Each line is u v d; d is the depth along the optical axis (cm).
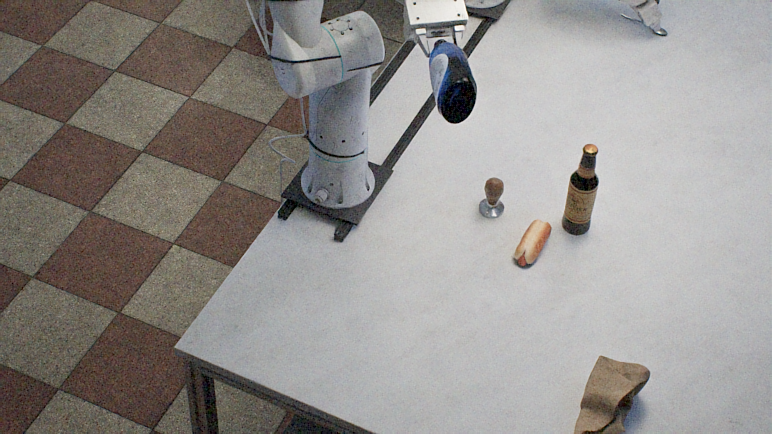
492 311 255.9
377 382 242.6
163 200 398.9
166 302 370.6
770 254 269.7
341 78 246.2
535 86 304.6
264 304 254.8
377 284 259.6
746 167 288.0
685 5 329.3
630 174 284.9
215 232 390.4
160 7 466.5
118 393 347.8
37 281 374.1
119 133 419.2
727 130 296.4
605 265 265.7
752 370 248.2
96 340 360.2
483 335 251.5
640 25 322.7
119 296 371.4
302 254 264.4
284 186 405.3
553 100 301.3
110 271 377.9
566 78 307.1
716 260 267.9
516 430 236.3
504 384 243.5
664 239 271.5
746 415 240.8
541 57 312.2
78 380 350.3
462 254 266.2
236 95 434.6
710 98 304.1
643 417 239.5
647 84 306.7
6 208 393.8
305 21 239.0
